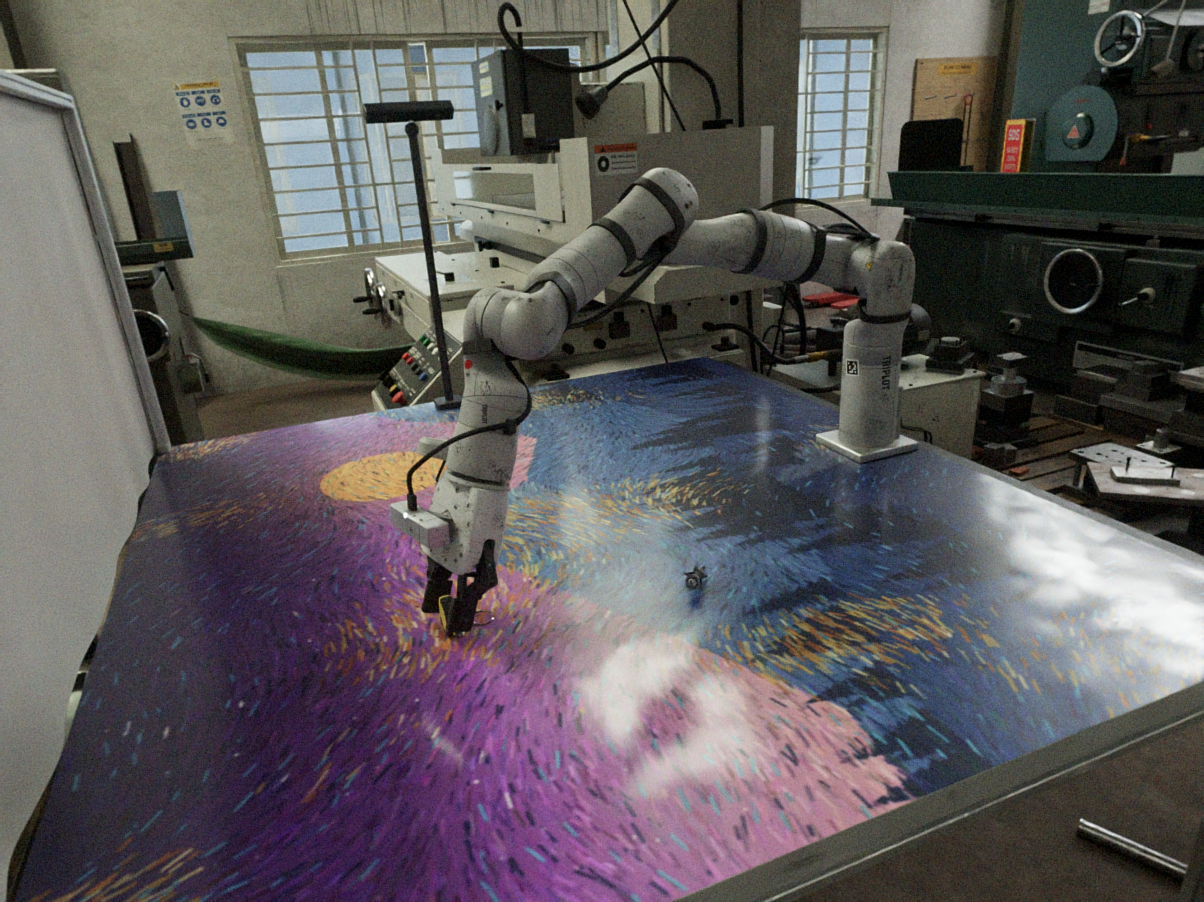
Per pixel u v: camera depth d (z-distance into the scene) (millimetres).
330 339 5429
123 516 1222
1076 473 2815
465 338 875
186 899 613
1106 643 838
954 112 6740
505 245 3143
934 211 4737
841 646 861
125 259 3296
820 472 1298
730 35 3027
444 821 669
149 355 3141
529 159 3126
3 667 698
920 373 3054
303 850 650
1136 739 787
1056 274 3875
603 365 2825
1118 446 2819
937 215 4722
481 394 863
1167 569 964
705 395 1718
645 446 1456
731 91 3101
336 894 609
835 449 1376
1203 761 1831
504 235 3157
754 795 675
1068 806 1736
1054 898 1535
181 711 826
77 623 929
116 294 1479
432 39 5092
